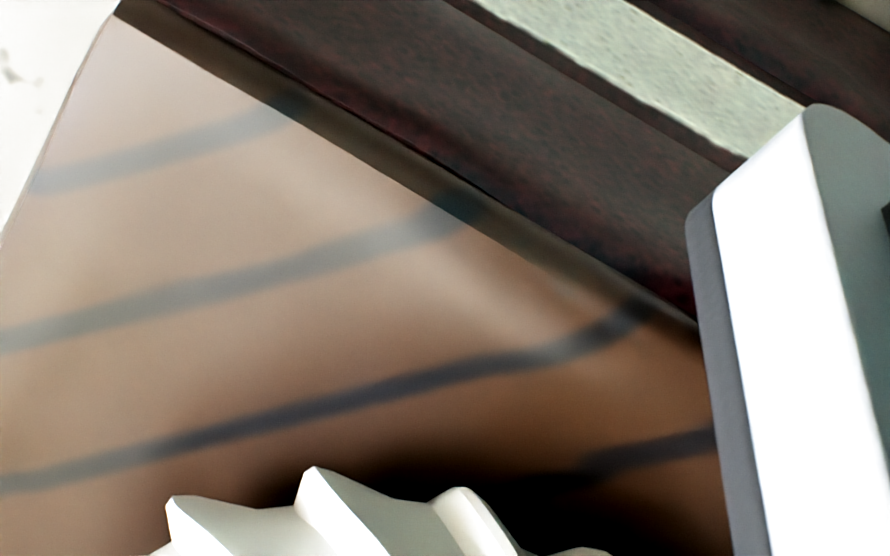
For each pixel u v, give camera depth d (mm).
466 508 88
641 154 98
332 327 92
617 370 89
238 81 87
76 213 92
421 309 90
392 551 84
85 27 135
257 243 90
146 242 91
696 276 83
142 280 93
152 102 88
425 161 89
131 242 92
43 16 135
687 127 102
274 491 97
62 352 96
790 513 70
